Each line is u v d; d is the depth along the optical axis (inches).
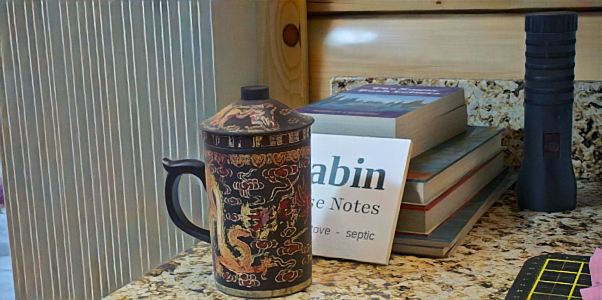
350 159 31.50
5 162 47.21
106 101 43.70
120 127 43.41
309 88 44.70
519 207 35.47
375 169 30.96
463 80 40.48
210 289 28.52
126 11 42.04
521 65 40.28
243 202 26.87
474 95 40.31
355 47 43.58
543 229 32.84
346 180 31.28
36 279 47.71
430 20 42.23
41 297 48.08
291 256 27.46
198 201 42.88
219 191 27.21
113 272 45.81
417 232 31.00
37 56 45.04
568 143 34.58
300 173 27.16
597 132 38.44
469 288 27.68
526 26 34.19
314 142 32.35
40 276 47.88
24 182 47.27
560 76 33.82
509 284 27.87
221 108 41.12
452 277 28.62
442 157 33.38
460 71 41.44
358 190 30.96
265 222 26.94
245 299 27.59
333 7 44.06
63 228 46.15
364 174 31.07
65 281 47.30
